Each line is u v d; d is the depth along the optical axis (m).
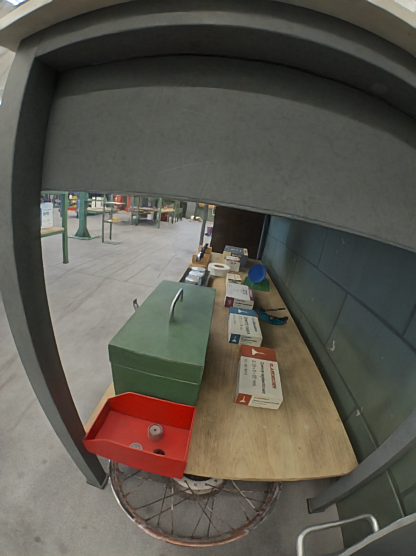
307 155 0.144
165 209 5.177
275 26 0.082
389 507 0.178
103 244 2.750
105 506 0.313
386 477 0.243
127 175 0.165
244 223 2.222
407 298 0.384
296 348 0.771
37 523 0.193
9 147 0.126
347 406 0.501
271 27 0.083
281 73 0.124
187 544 0.218
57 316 1.060
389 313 0.440
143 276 1.857
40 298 0.203
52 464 0.373
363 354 0.507
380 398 0.384
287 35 0.084
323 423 0.440
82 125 0.153
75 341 0.909
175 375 0.395
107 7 0.080
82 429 0.300
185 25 0.089
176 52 0.122
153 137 0.153
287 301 1.290
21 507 0.211
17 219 0.154
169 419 0.401
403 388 0.324
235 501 0.380
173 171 0.160
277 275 1.625
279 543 0.249
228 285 1.167
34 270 0.189
